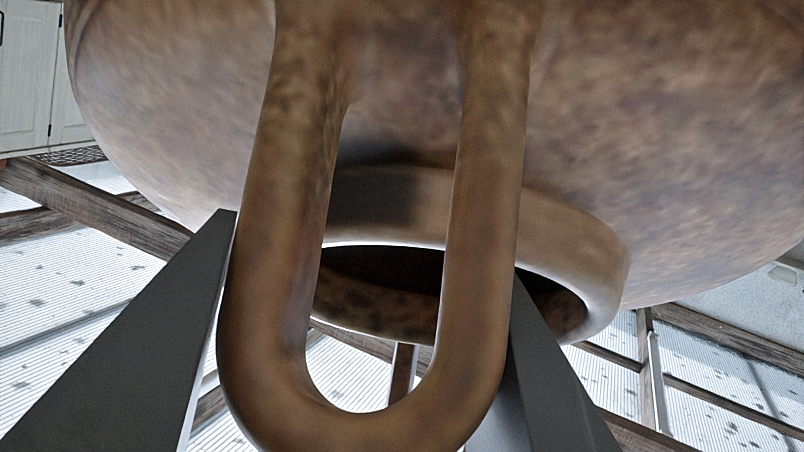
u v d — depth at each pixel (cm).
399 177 12.1
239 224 8.5
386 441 7.4
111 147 15.6
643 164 11.7
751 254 15.5
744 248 15.0
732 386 363.3
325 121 9.4
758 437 309.0
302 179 8.8
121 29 11.6
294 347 8.8
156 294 7.3
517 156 8.4
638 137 11.2
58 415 6.0
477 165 8.2
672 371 356.9
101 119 14.4
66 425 6.0
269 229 8.3
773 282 417.9
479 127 8.4
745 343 427.7
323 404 8.1
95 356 6.6
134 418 6.2
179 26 10.9
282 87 8.9
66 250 273.7
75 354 208.2
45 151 282.3
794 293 415.3
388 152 11.9
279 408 7.7
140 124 13.8
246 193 8.6
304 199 8.8
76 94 14.7
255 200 8.5
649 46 9.7
